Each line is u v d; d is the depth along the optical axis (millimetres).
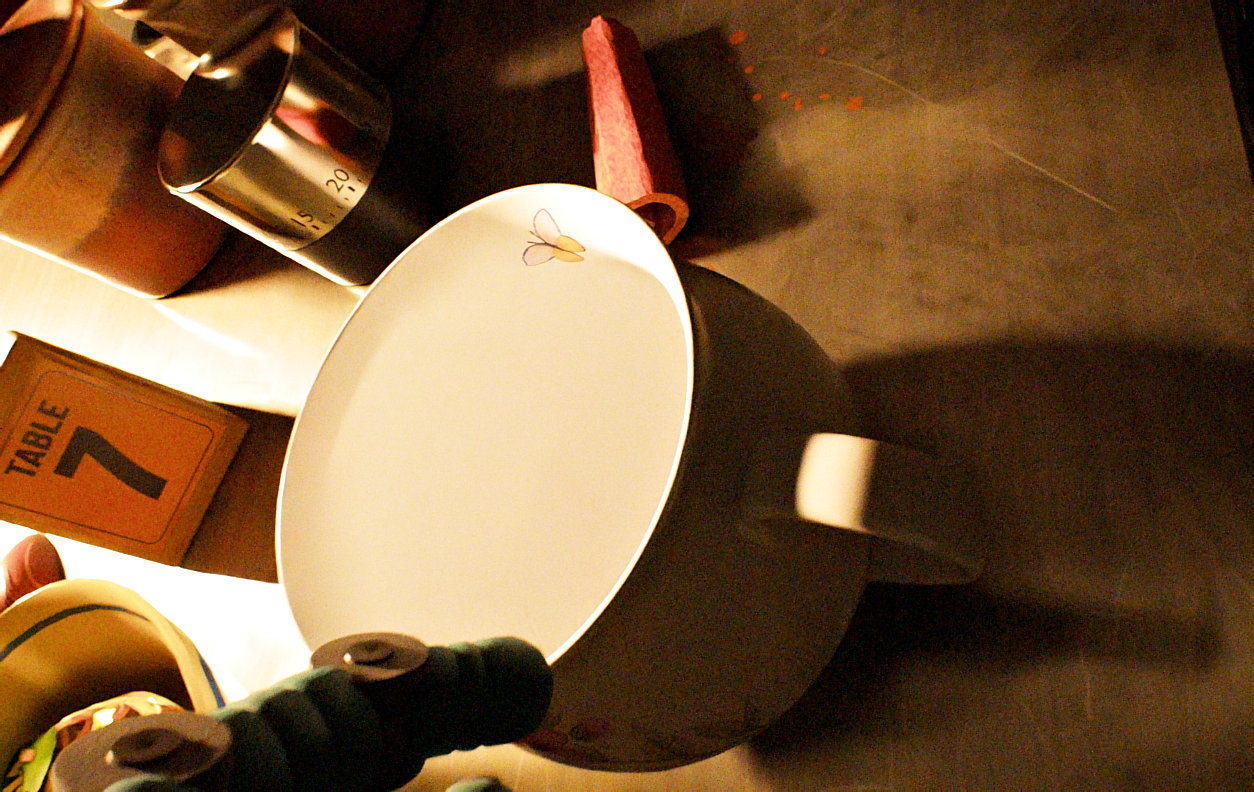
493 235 171
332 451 176
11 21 387
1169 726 152
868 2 246
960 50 224
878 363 205
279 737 83
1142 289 179
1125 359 177
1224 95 184
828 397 158
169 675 242
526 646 103
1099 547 167
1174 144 186
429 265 176
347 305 334
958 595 178
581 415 224
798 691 157
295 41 280
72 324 467
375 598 167
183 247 394
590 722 143
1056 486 175
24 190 349
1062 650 165
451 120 340
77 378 302
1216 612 154
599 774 207
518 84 324
